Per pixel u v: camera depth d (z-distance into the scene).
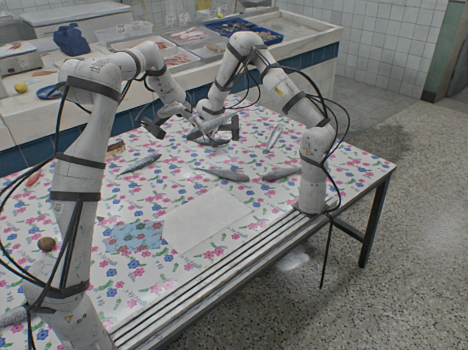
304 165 1.192
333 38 2.965
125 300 1.067
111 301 1.066
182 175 1.591
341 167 1.606
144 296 1.077
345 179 1.530
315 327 1.726
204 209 1.393
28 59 2.095
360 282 1.932
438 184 2.618
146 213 1.388
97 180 0.710
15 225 1.354
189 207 1.406
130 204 1.436
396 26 3.706
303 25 3.248
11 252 1.241
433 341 1.652
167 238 1.270
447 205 2.425
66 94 0.671
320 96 1.089
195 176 1.582
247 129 1.928
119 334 0.936
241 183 1.529
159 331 0.965
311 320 1.757
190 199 1.450
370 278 1.952
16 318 1.001
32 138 1.749
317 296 1.868
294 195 1.451
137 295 1.080
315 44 2.846
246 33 1.179
